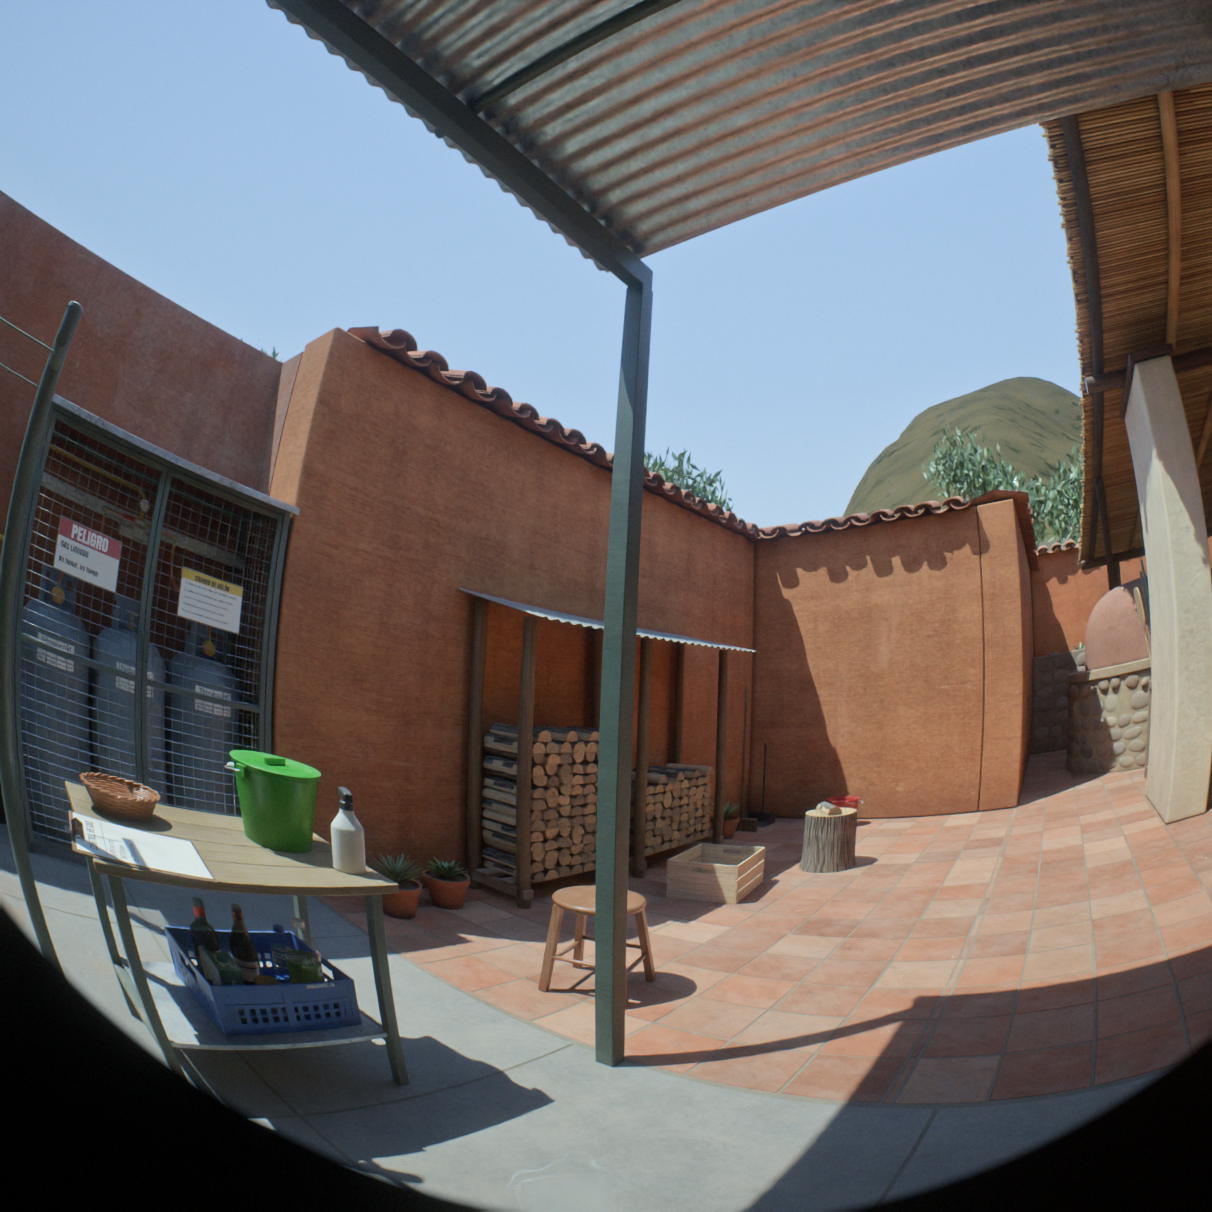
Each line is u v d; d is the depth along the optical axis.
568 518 4.155
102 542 1.653
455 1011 1.165
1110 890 1.673
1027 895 1.999
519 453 3.903
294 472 2.643
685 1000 1.455
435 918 1.994
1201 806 2.129
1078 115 2.669
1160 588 3.299
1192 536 2.946
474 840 2.675
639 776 3.435
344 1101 0.478
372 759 2.464
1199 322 3.612
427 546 3.152
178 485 2.484
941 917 2.023
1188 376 4.099
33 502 1.393
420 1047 0.876
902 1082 0.737
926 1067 0.786
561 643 3.816
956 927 1.852
